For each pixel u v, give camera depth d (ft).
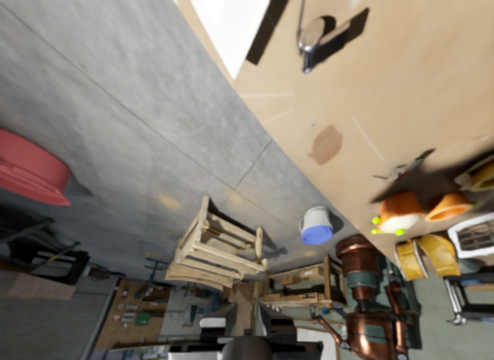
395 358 5.666
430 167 1.198
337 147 1.061
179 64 2.816
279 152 3.753
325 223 4.984
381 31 0.731
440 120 0.975
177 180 4.818
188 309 24.384
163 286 23.024
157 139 3.845
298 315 12.104
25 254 10.990
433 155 1.129
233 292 16.607
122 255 12.250
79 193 6.095
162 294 22.797
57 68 3.240
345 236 6.878
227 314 0.603
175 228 7.505
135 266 15.044
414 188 1.345
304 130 0.984
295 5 0.686
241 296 16.248
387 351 5.567
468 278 5.761
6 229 8.012
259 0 0.606
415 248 1.810
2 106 4.033
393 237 1.990
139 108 3.406
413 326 7.424
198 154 4.000
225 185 4.765
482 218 1.636
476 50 0.800
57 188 4.781
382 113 0.926
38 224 7.885
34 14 2.845
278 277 12.208
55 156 4.844
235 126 3.382
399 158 1.132
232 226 5.911
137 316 20.815
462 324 6.512
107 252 11.922
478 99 0.924
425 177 1.263
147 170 4.659
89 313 18.521
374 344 5.652
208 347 0.562
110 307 19.539
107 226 8.132
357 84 0.834
